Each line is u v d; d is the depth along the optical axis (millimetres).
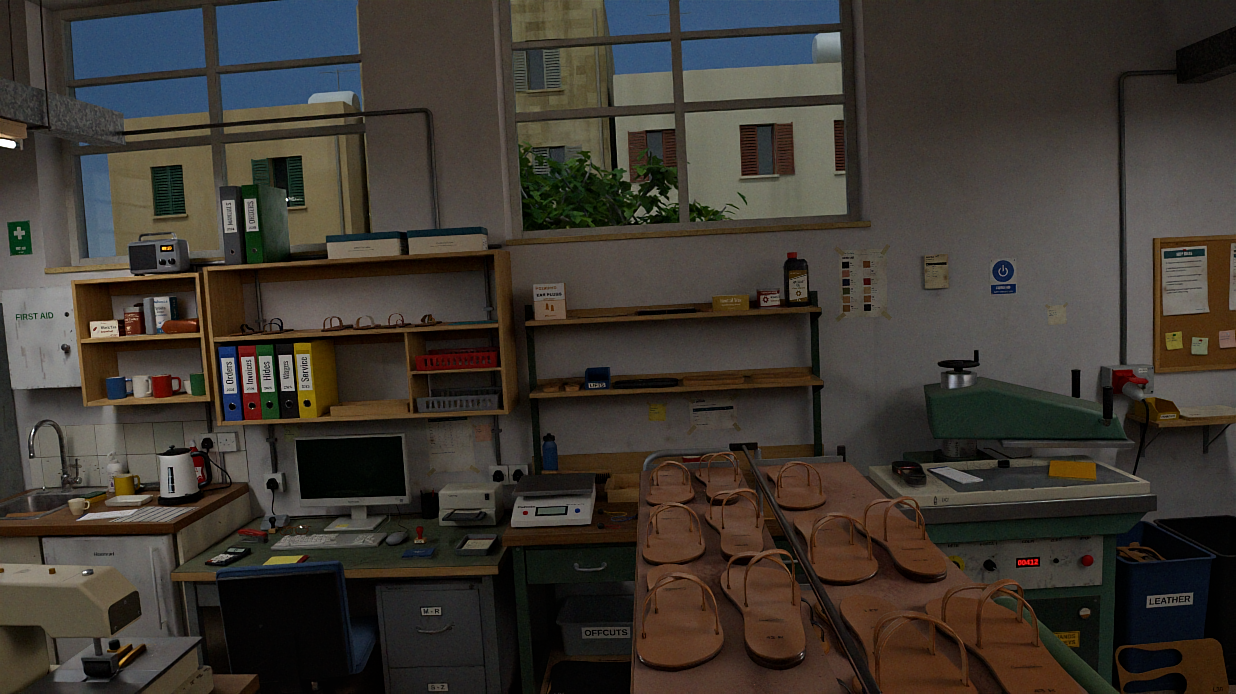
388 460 3429
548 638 3508
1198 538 3436
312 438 3436
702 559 1158
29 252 3601
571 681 3054
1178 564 2995
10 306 3473
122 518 3127
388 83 3476
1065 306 3445
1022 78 3371
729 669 833
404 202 3518
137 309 3405
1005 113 3386
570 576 2822
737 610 978
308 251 3539
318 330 3431
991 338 3471
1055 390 3479
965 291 3458
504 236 3514
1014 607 1613
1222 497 3490
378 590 2965
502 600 3261
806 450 3506
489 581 2935
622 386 3294
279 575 2623
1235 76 3332
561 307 3334
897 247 3453
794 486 1476
